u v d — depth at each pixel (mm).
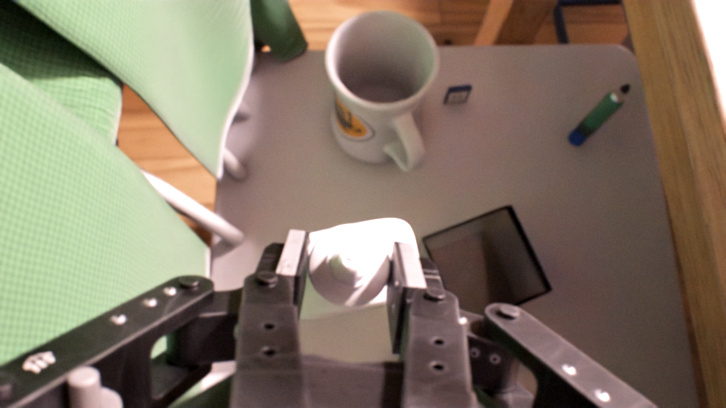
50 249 194
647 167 525
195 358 130
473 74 547
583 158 525
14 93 183
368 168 513
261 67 540
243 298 127
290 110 528
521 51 557
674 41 250
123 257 239
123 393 107
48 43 227
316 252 174
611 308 483
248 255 485
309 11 1092
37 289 187
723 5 238
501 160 521
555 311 481
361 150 490
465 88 510
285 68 541
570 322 478
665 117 336
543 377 116
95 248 219
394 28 434
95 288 217
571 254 496
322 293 172
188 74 350
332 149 517
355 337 468
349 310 191
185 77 344
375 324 472
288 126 523
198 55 366
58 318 195
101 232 223
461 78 545
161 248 286
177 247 316
